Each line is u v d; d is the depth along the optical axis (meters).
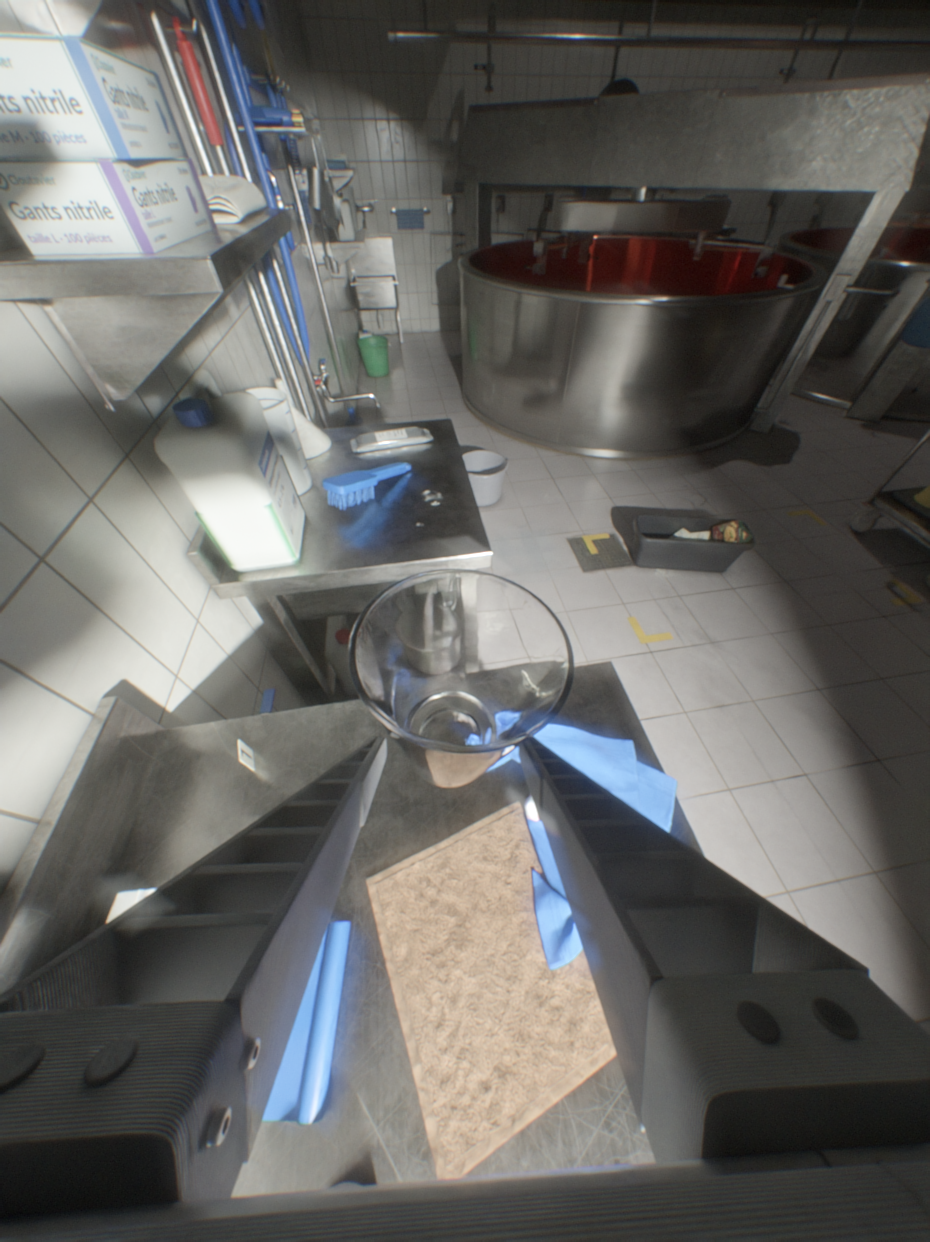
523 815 0.479
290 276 1.374
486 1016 0.368
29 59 0.337
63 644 0.445
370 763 0.128
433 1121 0.329
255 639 0.914
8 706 0.381
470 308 2.831
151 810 0.489
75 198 0.391
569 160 2.655
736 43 3.370
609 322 2.264
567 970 0.388
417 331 4.891
